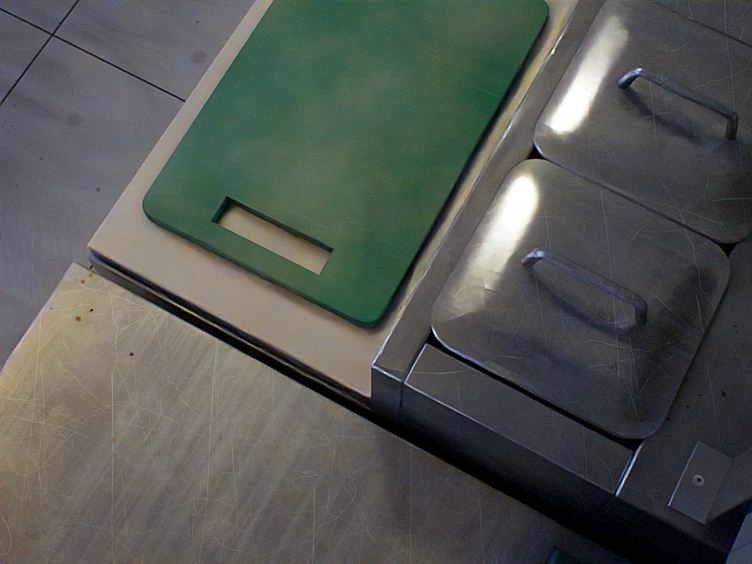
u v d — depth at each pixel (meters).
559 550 0.856
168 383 0.907
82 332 0.922
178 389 0.906
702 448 0.777
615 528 0.846
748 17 0.889
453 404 0.790
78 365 0.912
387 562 0.860
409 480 0.882
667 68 0.871
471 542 0.866
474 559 0.862
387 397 0.852
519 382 0.790
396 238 0.938
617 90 0.864
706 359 0.802
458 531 0.869
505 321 0.800
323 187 0.953
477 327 0.801
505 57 0.997
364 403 0.923
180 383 0.907
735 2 0.892
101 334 0.921
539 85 0.876
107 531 0.867
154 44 2.005
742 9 0.890
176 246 0.948
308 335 0.922
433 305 0.809
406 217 0.944
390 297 0.921
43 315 0.926
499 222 0.831
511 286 0.809
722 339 0.807
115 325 0.924
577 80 0.872
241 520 0.871
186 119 0.988
